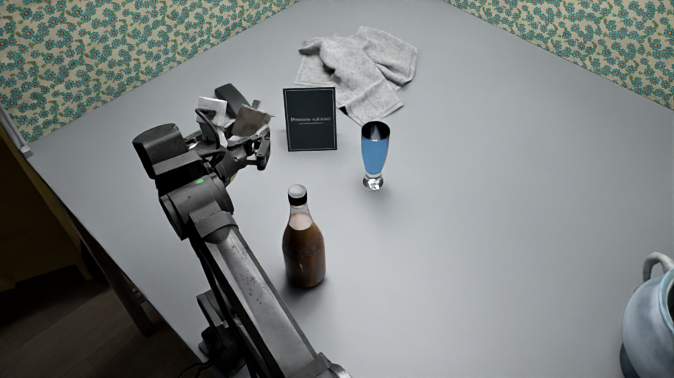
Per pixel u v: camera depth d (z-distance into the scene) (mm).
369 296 963
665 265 811
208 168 731
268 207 1093
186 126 1246
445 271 993
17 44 1084
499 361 884
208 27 1396
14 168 1474
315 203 1098
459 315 937
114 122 1258
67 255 1792
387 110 1264
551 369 875
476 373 872
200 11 1352
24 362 1801
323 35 1465
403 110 1271
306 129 1160
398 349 899
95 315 1907
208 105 760
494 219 1067
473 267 998
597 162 1159
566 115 1254
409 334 916
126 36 1244
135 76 1319
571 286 970
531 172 1144
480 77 1345
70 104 1236
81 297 1953
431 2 1562
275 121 1253
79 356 1812
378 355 893
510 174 1141
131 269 1004
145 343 1838
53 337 1856
